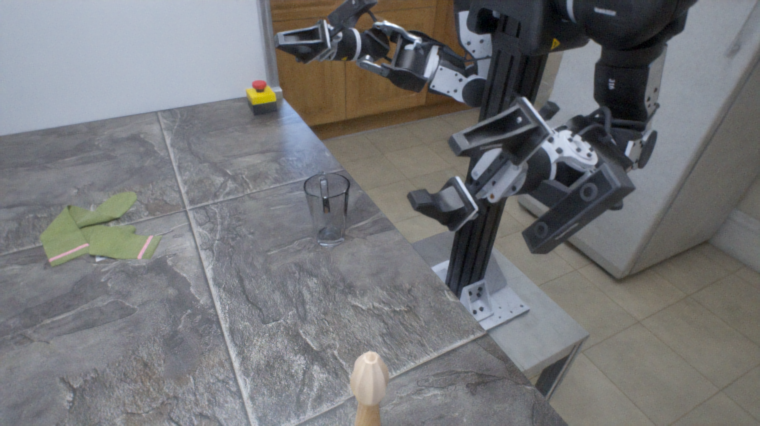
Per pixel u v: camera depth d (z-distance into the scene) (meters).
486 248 0.911
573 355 1.002
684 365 1.439
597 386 1.369
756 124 1.400
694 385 1.382
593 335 1.524
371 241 0.790
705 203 1.617
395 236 0.803
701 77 1.246
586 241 1.780
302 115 2.355
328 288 0.697
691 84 1.274
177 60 1.148
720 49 1.188
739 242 1.835
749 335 1.544
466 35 0.739
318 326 0.637
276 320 0.644
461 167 2.398
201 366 0.580
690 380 1.396
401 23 2.301
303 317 0.649
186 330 0.625
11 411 0.527
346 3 0.758
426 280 0.717
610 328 1.550
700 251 1.894
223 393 0.551
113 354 0.591
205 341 0.612
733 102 1.246
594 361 1.441
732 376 1.412
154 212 0.840
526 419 0.535
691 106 1.290
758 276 1.781
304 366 0.584
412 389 0.562
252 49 1.222
